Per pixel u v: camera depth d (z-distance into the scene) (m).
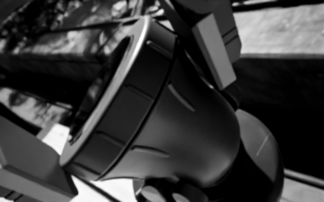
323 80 0.804
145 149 0.114
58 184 0.120
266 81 0.942
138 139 0.110
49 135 0.991
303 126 0.905
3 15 0.071
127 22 1.509
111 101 0.105
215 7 0.096
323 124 0.957
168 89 0.112
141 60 0.108
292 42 0.776
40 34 2.336
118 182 0.671
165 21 1.247
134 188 0.166
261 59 0.824
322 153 0.826
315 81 0.823
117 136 0.108
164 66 0.111
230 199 0.151
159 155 0.119
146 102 0.107
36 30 2.321
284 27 0.826
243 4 0.994
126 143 0.109
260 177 0.153
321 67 0.727
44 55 1.971
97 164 0.113
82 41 1.669
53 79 2.513
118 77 0.111
